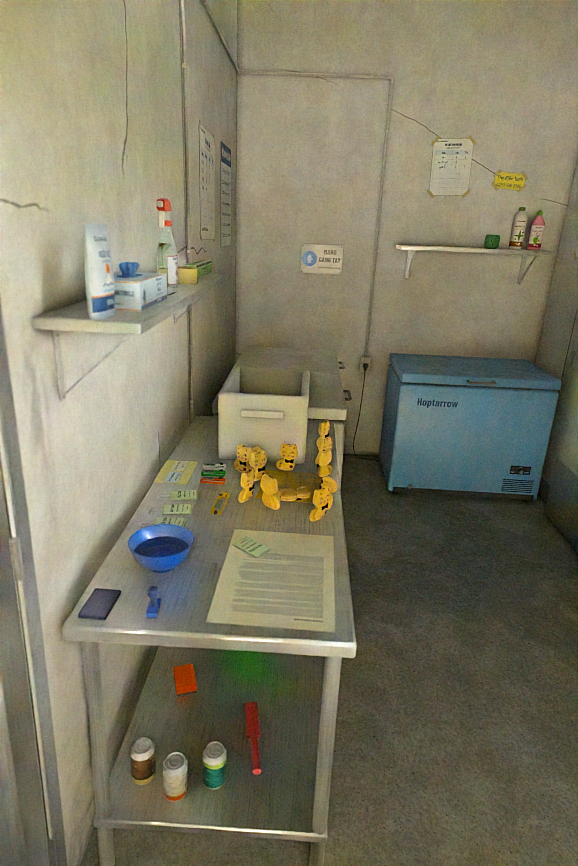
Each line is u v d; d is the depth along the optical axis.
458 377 3.551
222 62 3.135
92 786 1.663
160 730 1.751
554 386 3.544
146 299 1.292
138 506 1.948
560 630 2.625
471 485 3.796
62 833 1.450
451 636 2.547
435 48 3.593
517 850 1.696
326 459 2.031
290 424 2.115
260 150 3.826
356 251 4.016
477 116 3.706
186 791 1.553
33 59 1.102
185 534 1.533
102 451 1.569
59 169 1.226
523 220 3.736
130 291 1.244
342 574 1.492
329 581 1.459
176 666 1.954
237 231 4.005
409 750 1.987
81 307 1.274
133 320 1.145
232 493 1.912
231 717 1.806
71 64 1.266
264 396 2.087
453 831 1.736
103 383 1.548
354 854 1.660
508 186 3.834
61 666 1.381
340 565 1.532
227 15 3.224
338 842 1.688
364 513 3.602
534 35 3.551
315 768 1.653
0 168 1.002
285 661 2.042
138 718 1.790
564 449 3.481
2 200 1.012
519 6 3.506
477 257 3.995
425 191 3.867
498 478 3.770
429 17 3.541
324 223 3.962
